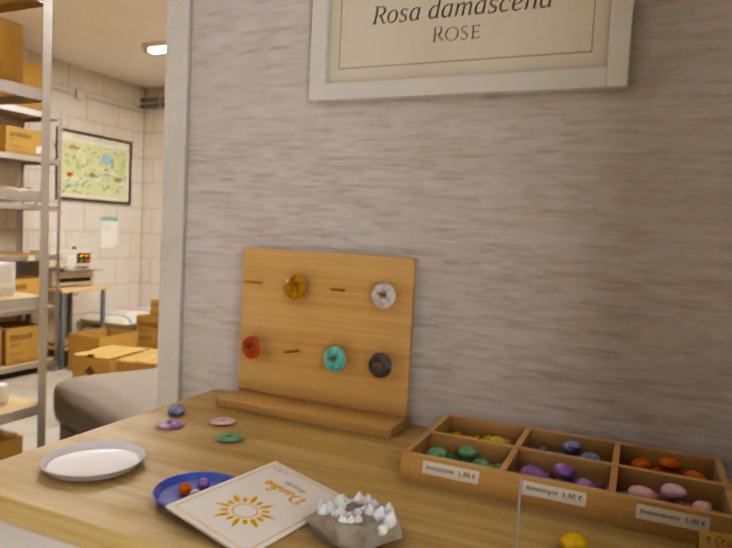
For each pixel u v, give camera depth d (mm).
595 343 896
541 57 898
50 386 4470
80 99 5473
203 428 937
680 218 845
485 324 960
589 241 894
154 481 735
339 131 1048
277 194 1102
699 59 828
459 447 815
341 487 745
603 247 886
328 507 622
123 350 3916
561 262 910
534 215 923
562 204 907
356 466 814
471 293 967
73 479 716
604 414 895
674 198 847
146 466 780
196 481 730
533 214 924
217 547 591
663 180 852
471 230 963
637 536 656
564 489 698
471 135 957
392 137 1010
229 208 1145
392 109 1008
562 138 903
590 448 868
